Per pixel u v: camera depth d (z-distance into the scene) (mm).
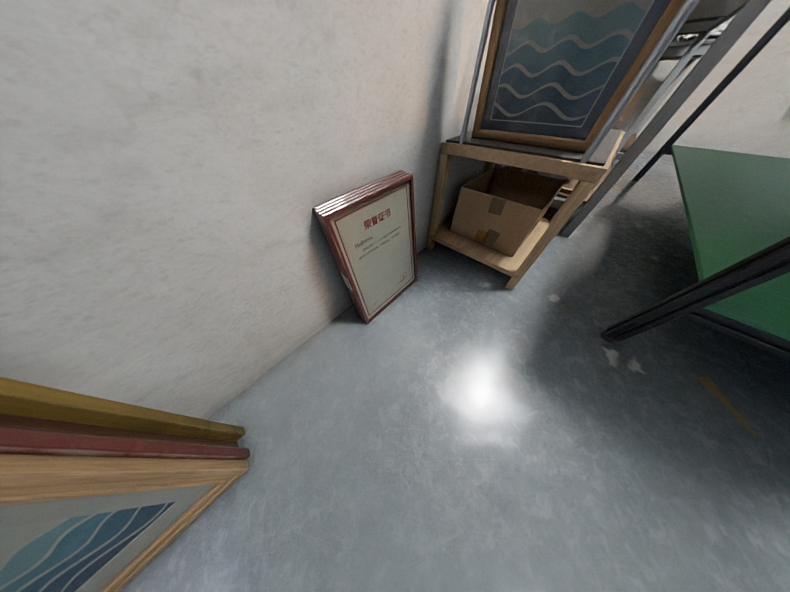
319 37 247
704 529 305
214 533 346
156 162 207
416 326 627
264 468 410
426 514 350
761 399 419
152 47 167
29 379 218
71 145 164
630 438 398
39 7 125
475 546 320
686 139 1510
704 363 484
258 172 285
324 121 311
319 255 467
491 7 338
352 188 428
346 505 365
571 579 287
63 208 178
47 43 134
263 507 368
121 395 304
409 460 407
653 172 1382
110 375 279
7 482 159
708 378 459
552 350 542
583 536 315
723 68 1239
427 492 371
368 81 324
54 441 189
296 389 519
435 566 308
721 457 363
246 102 233
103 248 211
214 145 234
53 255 187
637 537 308
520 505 348
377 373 536
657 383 463
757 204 597
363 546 328
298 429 457
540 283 712
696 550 292
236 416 481
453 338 591
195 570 316
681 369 479
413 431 441
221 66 203
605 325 581
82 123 162
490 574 298
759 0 359
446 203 812
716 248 463
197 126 215
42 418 205
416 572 305
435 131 518
